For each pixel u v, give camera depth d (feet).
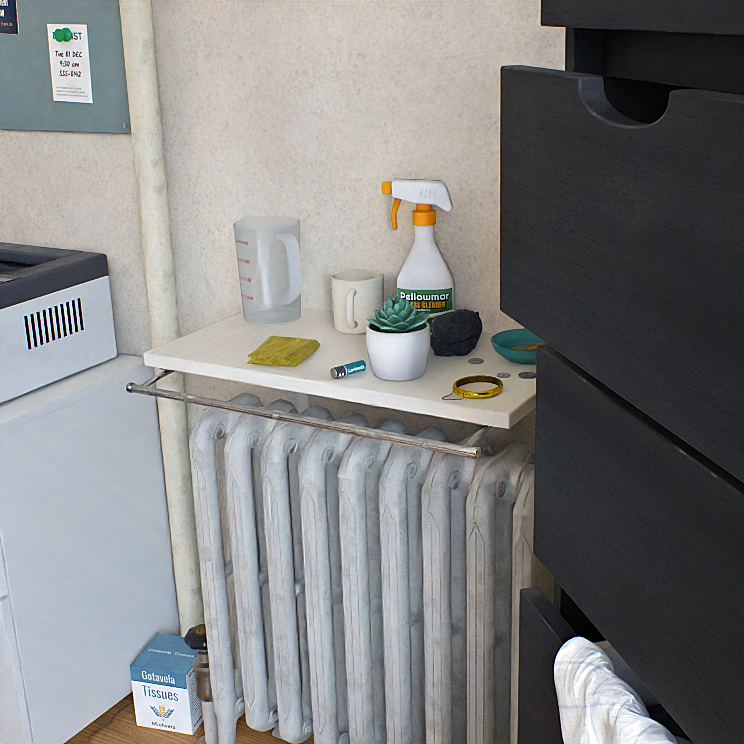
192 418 6.536
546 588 4.809
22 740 5.979
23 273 5.845
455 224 5.286
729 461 1.911
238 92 5.701
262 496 5.503
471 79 5.031
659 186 2.043
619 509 2.606
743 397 1.847
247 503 5.311
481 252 5.259
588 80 2.329
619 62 2.669
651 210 2.082
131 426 6.365
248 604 5.468
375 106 5.321
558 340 2.581
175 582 7.029
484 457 4.832
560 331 2.564
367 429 4.468
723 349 1.891
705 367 1.955
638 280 2.164
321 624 5.260
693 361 1.993
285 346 5.116
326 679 5.361
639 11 2.253
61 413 5.878
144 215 5.879
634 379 2.227
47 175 6.568
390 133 5.322
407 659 5.094
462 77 5.050
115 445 6.271
